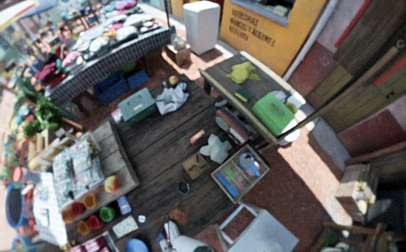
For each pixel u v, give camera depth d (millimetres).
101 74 1329
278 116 724
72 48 1145
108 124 769
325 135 1535
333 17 834
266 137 753
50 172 631
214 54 2358
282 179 1280
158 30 1472
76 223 496
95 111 1715
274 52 1798
